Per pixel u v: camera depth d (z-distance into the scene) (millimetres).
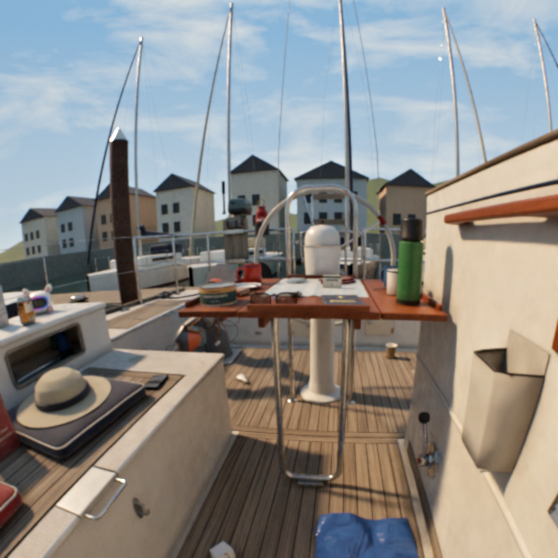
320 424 1533
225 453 1315
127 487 643
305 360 2365
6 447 577
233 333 2758
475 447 491
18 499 428
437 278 952
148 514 669
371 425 1506
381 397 1780
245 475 1173
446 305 870
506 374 412
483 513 530
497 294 556
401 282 881
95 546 495
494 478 514
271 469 1211
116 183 4997
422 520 919
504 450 447
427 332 1071
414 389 1230
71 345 1354
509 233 492
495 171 512
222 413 1331
